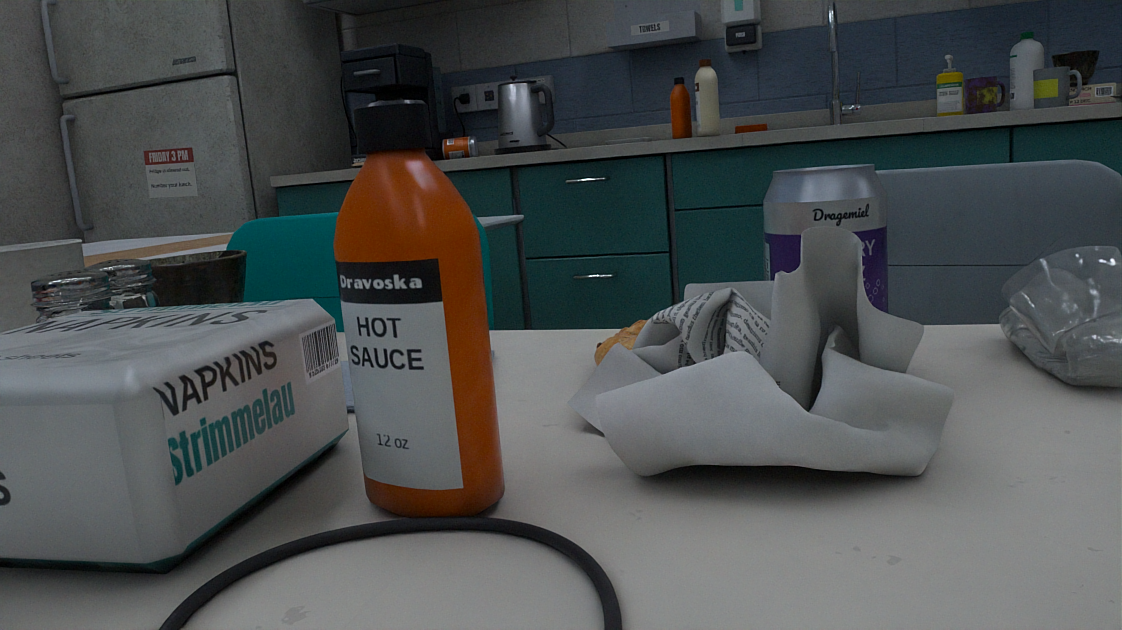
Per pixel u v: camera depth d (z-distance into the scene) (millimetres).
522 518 338
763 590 267
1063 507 304
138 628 275
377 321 328
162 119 2648
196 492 316
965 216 973
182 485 308
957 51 2450
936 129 1971
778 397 332
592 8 2786
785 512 322
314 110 2946
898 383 337
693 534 311
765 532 307
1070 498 311
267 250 1194
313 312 421
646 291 2308
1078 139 1888
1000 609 243
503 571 295
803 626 245
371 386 337
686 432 343
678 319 423
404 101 320
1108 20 2305
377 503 351
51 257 643
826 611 251
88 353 329
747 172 2155
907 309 1017
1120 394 422
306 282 1179
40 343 364
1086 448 357
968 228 973
